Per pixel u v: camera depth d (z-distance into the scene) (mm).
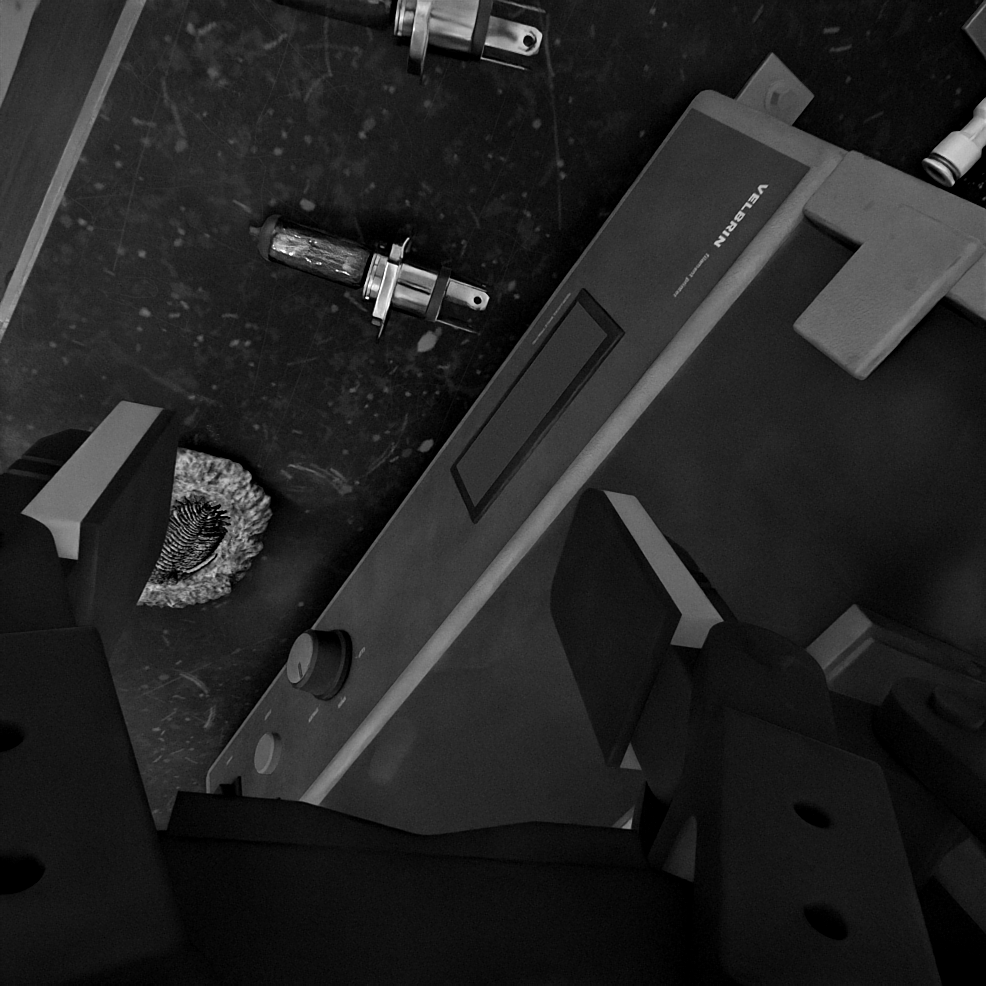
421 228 328
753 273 262
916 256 207
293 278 325
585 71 309
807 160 254
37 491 86
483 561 321
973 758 75
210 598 396
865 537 367
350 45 281
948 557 397
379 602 376
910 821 80
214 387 344
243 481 362
